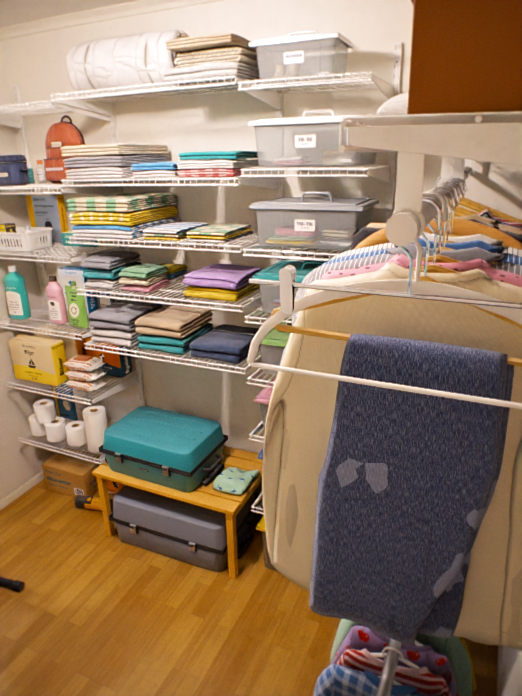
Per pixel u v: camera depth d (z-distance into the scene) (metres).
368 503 0.760
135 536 2.524
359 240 1.259
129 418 2.565
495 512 0.761
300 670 1.915
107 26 2.224
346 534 0.795
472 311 0.680
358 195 2.032
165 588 2.308
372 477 0.740
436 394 0.591
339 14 1.839
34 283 2.885
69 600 2.245
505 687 1.680
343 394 0.711
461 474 0.676
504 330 0.669
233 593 2.275
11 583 2.291
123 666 1.940
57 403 2.960
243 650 2.002
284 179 2.133
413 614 0.786
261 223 2.241
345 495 0.772
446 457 0.674
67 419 2.997
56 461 2.993
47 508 2.856
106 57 1.930
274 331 2.106
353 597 0.835
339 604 0.854
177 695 1.828
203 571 2.402
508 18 0.372
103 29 2.236
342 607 0.854
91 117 2.412
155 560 2.474
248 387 2.558
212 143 2.209
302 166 1.852
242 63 1.758
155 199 2.189
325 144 2.018
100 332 2.329
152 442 2.344
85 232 2.156
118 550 2.540
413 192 0.427
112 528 2.631
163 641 2.045
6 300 2.724
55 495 2.968
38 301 2.929
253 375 2.110
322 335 0.720
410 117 0.418
